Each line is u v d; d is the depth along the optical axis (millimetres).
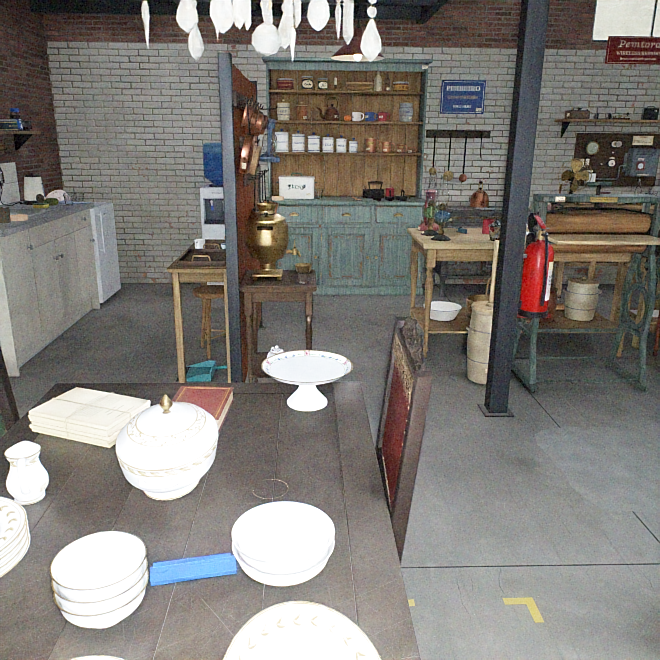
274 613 917
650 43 5794
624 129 6023
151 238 6180
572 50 5795
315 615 917
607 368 4105
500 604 2020
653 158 5987
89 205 5013
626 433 3200
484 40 5745
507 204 3085
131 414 1519
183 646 894
